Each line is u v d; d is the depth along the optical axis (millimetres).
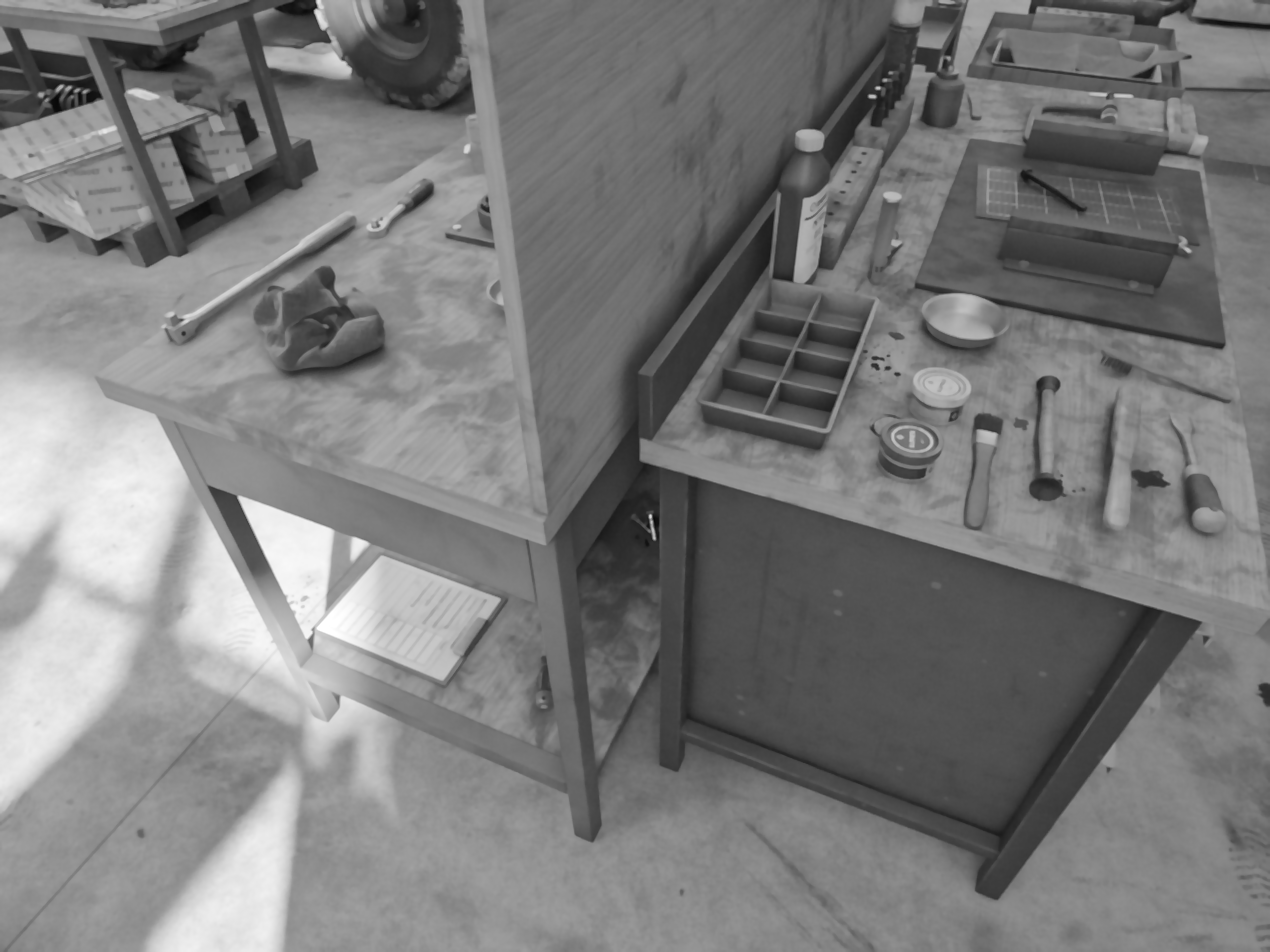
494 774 1608
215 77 4885
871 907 1415
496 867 1477
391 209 1465
